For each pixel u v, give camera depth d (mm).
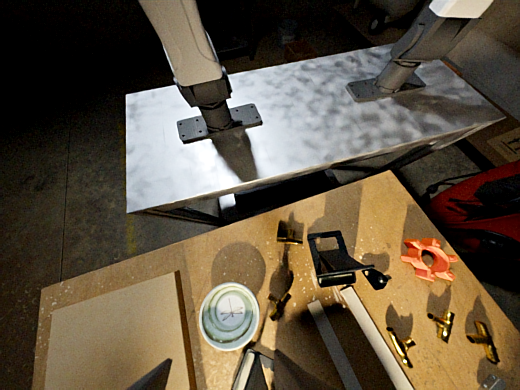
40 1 1277
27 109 1578
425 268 248
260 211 1020
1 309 967
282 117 365
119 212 1180
